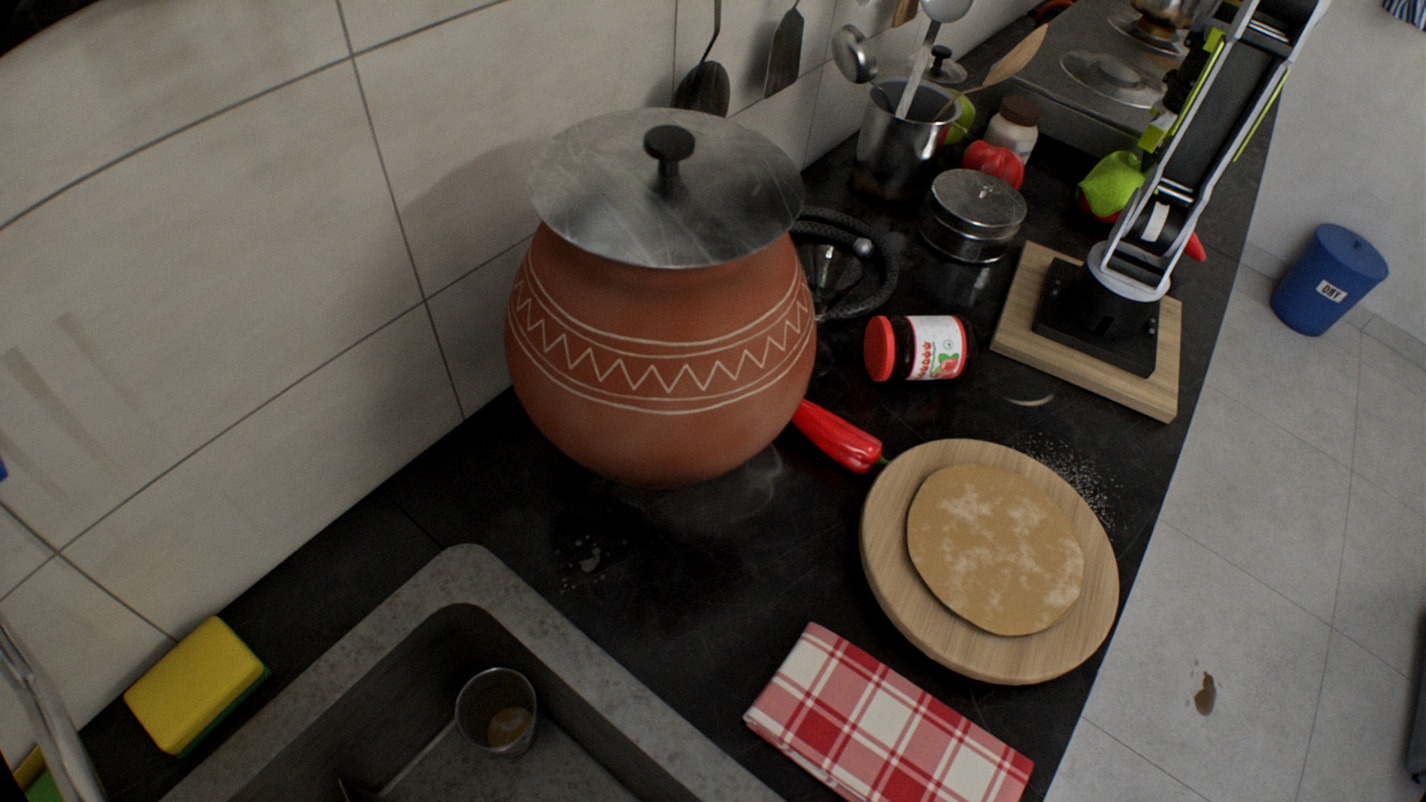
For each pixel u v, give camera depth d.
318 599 0.536
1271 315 2.241
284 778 0.479
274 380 0.457
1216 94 0.628
